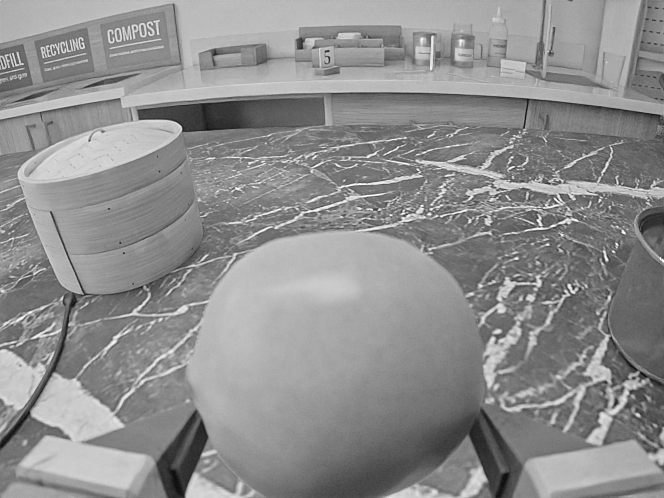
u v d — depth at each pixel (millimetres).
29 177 378
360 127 888
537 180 627
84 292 405
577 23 1226
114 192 358
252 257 85
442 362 72
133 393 295
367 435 65
